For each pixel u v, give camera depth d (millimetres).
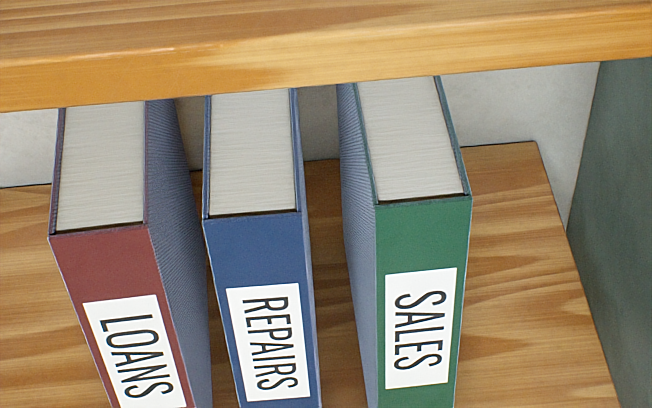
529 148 724
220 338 624
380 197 409
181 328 474
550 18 295
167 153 503
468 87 689
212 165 425
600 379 594
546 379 596
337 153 725
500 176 707
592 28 299
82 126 444
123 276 420
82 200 415
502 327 622
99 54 291
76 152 433
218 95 455
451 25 294
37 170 712
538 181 702
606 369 599
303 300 442
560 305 631
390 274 434
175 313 456
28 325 636
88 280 419
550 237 668
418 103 446
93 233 399
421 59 302
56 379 609
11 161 703
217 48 293
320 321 630
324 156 726
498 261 656
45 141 692
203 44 292
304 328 457
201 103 679
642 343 645
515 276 648
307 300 442
